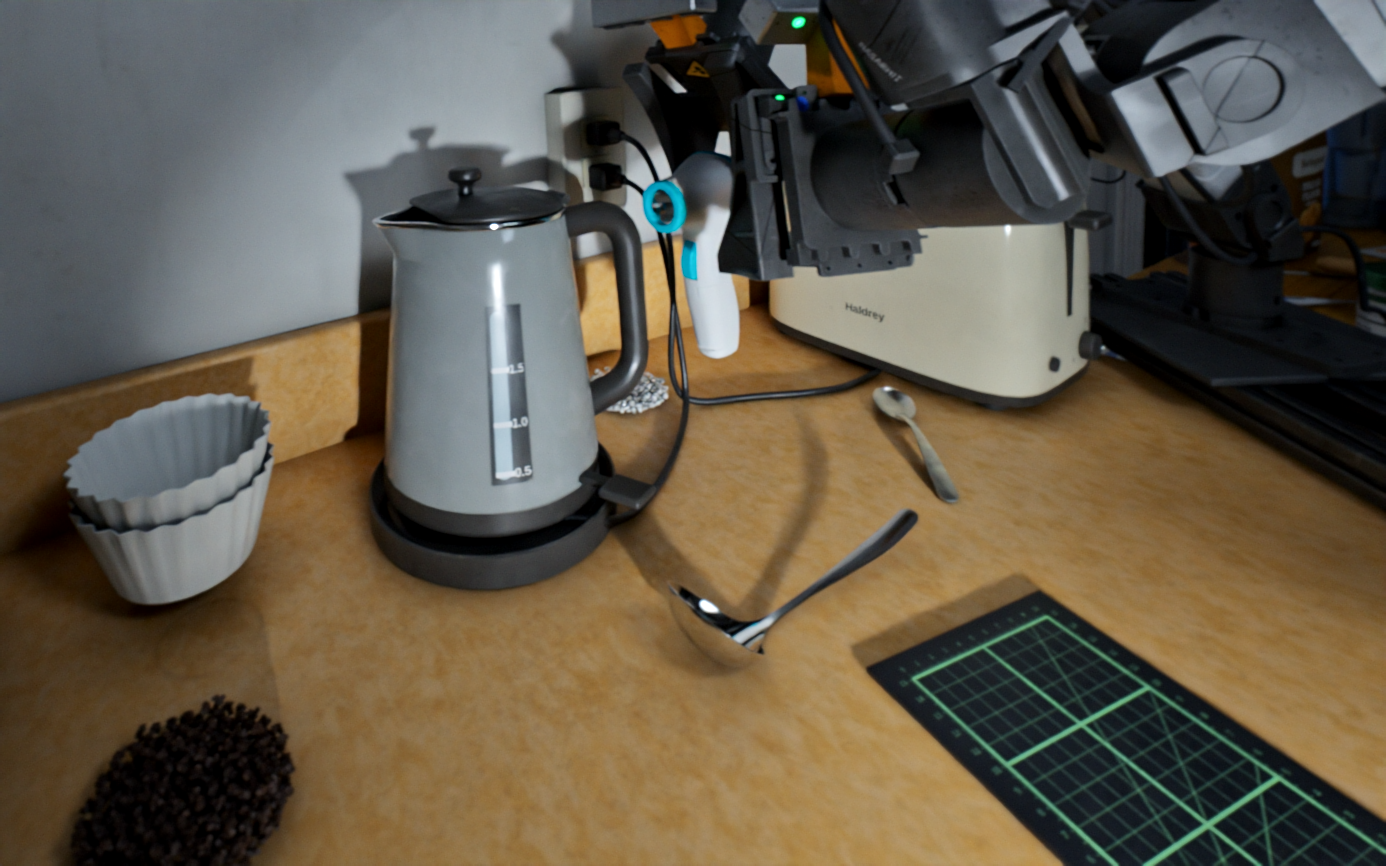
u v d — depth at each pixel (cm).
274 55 62.9
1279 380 60.3
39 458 54.6
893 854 31.6
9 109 54.0
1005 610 43.4
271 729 37.5
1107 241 139.6
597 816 33.8
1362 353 61.3
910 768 35.1
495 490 48.4
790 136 39.8
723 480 57.4
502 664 42.1
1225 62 27.1
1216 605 43.2
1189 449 57.8
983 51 30.2
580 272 77.6
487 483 48.4
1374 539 47.5
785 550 49.6
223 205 61.7
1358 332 67.1
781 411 66.7
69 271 56.6
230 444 53.3
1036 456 58.0
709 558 49.3
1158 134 27.8
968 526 50.8
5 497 53.7
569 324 52.1
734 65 48.7
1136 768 34.2
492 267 49.2
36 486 54.6
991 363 64.1
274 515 56.3
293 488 59.6
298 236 65.0
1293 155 129.1
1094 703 37.4
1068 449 58.7
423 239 50.5
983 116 30.1
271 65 62.9
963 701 37.9
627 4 51.2
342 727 38.8
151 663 43.5
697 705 38.9
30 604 48.7
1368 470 50.6
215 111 60.9
